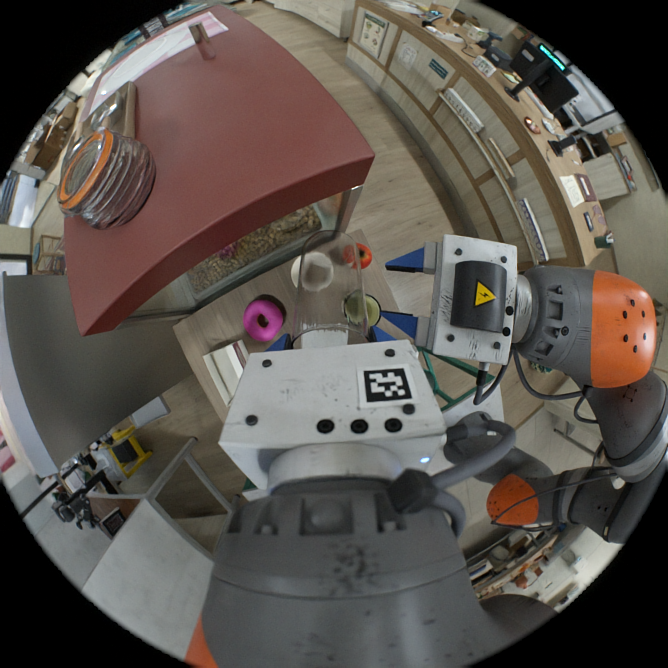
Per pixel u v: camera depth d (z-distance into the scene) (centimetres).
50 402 32.1
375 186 140.9
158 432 155.9
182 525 147.4
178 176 20.7
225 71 17.8
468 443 65.8
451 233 147.8
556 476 29.7
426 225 146.3
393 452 9.9
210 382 61.7
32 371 27.4
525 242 98.1
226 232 25.8
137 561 44.3
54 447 26.8
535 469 40.2
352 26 67.1
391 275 149.8
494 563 171.2
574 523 17.5
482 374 19.3
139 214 20.9
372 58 92.3
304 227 57.0
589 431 106.3
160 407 102.8
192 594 53.8
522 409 172.8
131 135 17.2
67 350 46.3
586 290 11.7
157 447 157.9
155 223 21.3
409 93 99.9
